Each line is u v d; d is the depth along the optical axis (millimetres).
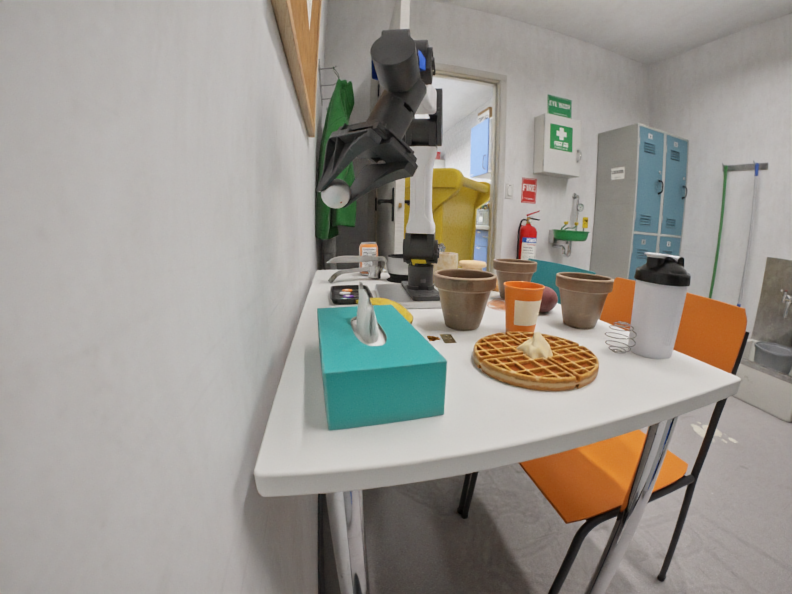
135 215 125
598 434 304
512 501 1047
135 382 122
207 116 201
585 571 752
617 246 2499
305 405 331
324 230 1516
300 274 866
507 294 559
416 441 281
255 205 362
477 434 292
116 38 93
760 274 1861
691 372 403
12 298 62
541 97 2410
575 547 506
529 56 2314
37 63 60
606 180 2560
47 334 74
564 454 683
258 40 312
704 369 410
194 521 156
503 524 950
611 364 442
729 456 1133
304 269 983
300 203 866
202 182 203
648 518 904
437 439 285
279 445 264
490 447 274
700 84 2127
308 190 1128
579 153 2428
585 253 2805
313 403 336
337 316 447
